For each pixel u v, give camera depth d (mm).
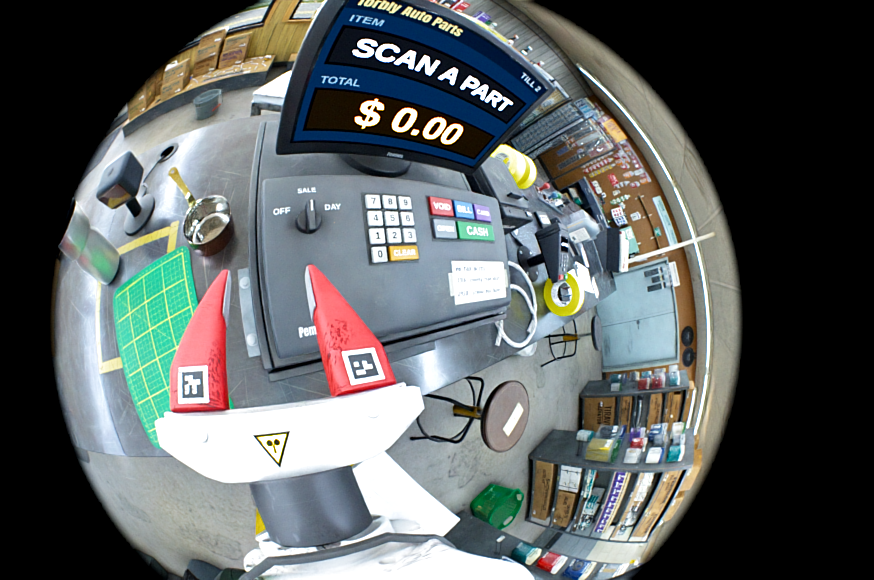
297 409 90
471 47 107
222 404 83
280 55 1126
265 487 63
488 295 357
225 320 112
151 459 634
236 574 58
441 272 309
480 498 1623
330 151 251
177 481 707
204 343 91
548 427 2274
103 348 150
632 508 681
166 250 253
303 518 58
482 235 337
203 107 808
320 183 223
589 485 1305
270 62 1041
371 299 265
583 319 3143
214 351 93
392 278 275
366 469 423
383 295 272
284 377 249
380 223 257
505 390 962
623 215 2470
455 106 212
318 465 79
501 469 1839
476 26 69
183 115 803
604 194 2700
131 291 205
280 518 56
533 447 2102
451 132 262
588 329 3237
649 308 2446
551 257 557
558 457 1744
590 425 2570
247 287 323
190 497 721
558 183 3578
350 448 88
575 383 2737
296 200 213
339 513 65
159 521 430
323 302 138
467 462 1669
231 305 311
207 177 293
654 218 1817
